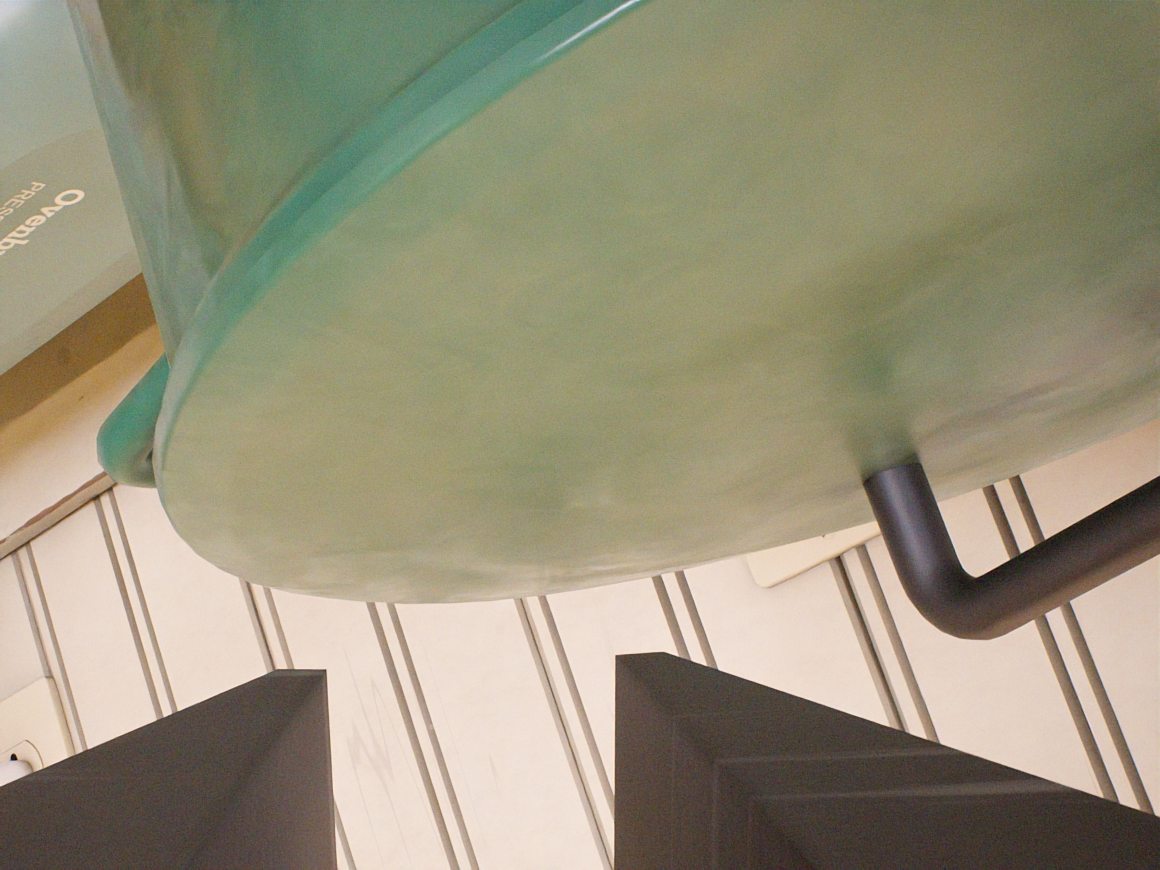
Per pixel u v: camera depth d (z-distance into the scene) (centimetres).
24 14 66.6
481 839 89.2
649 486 39.0
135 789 5.4
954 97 28.6
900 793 5.0
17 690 106.6
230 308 31.5
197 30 33.0
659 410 35.2
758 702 6.0
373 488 37.1
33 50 67.0
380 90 29.5
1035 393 39.3
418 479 36.9
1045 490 74.4
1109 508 38.1
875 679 78.4
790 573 79.8
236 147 32.4
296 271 30.2
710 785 5.5
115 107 37.0
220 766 5.6
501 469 36.7
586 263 30.6
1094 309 36.1
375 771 92.7
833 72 27.6
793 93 27.9
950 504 76.6
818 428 38.1
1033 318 35.7
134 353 98.9
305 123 30.8
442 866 90.4
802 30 26.8
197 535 39.5
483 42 27.8
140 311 98.7
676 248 30.5
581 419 35.0
